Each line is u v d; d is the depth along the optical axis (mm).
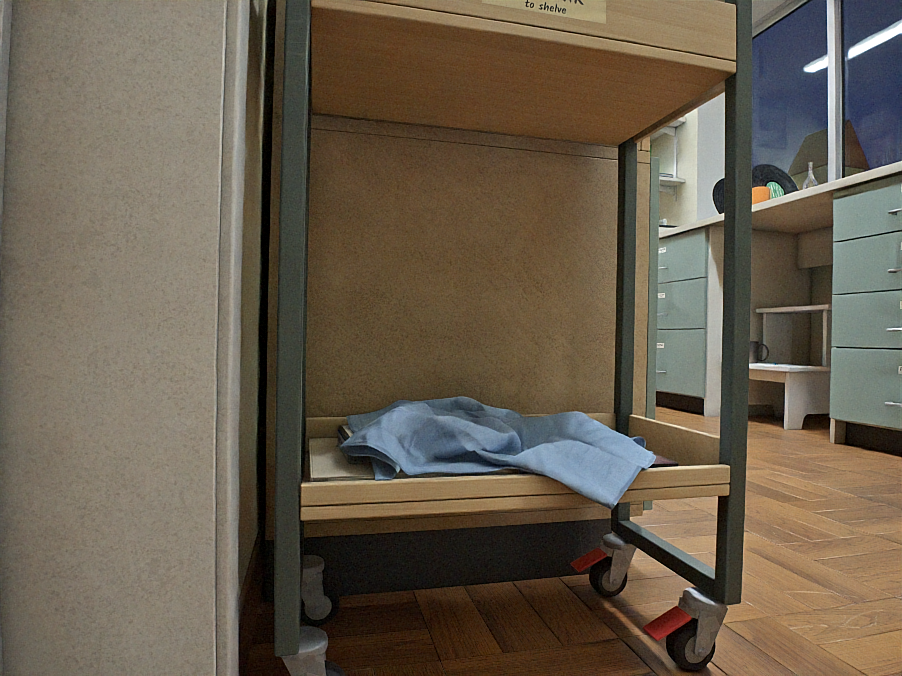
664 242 2905
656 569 845
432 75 584
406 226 756
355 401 742
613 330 830
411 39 512
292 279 460
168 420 395
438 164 765
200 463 400
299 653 472
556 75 578
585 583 794
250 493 654
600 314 825
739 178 561
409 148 756
